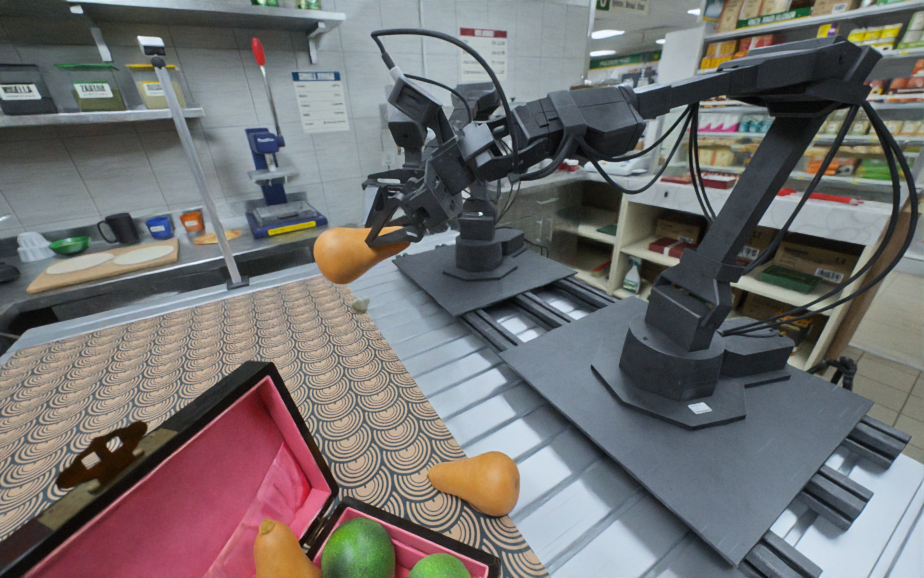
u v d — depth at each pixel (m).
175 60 1.545
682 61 3.523
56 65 1.222
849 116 0.358
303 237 1.497
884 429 0.460
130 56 1.467
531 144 0.340
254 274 2.028
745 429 0.463
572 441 0.513
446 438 0.528
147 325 0.870
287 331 0.813
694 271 0.482
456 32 2.180
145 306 0.963
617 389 0.526
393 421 0.562
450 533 0.410
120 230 1.515
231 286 1.025
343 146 2.050
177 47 1.534
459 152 0.359
